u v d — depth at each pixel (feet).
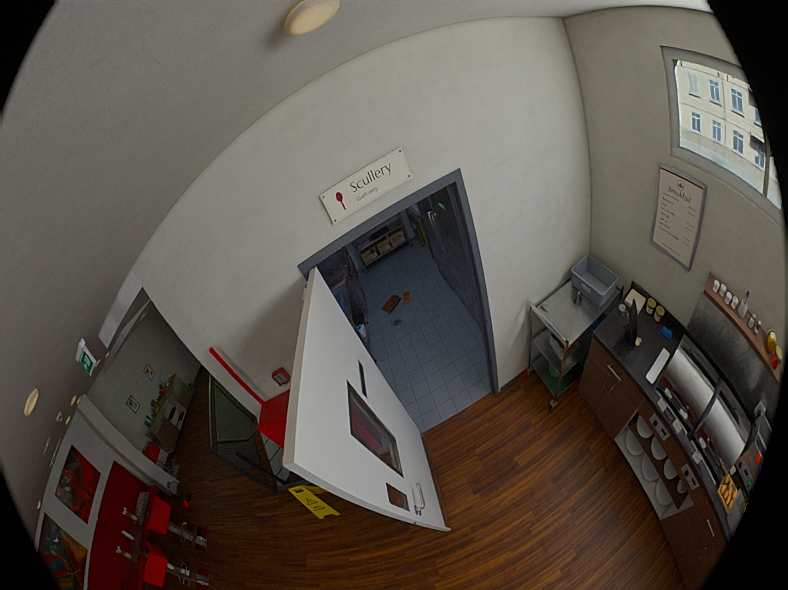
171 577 4.478
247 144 2.982
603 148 3.483
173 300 3.723
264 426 4.753
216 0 0.505
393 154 3.500
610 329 3.883
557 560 2.854
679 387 1.699
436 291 12.815
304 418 1.925
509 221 4.494
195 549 6.172
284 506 7.466
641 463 2.733
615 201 3.779
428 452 6.963
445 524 4.721
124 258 2.372
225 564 5.573
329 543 5.884
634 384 2.854
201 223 3.299
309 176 3.447
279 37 1.247
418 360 10.201
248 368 4.836
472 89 3.202
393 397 5.661
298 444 1.668
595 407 4.621
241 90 1.677
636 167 2.719
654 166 2.193
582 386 5.191
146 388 13.350
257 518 7.279
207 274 3.712
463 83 3.140
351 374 3.588
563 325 4.884
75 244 0.788
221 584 4.733
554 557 2.967
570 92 3.281
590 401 4.855
